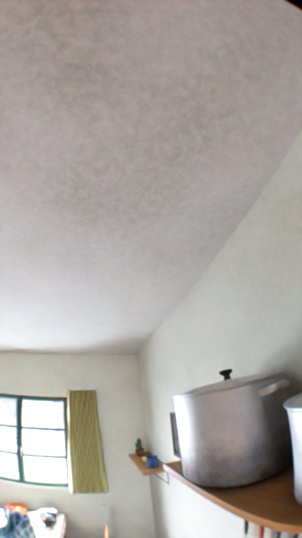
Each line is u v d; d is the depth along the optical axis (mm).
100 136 397
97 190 520
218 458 291
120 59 258
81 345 1784
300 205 418
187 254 794
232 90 309
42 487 1223
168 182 518
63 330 1410
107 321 1320
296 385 400
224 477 264
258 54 221
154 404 1507
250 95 313
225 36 201
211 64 264
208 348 841
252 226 606
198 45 229
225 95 321
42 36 186
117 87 309
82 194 525
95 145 414
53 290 932
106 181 500
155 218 625
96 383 1934
